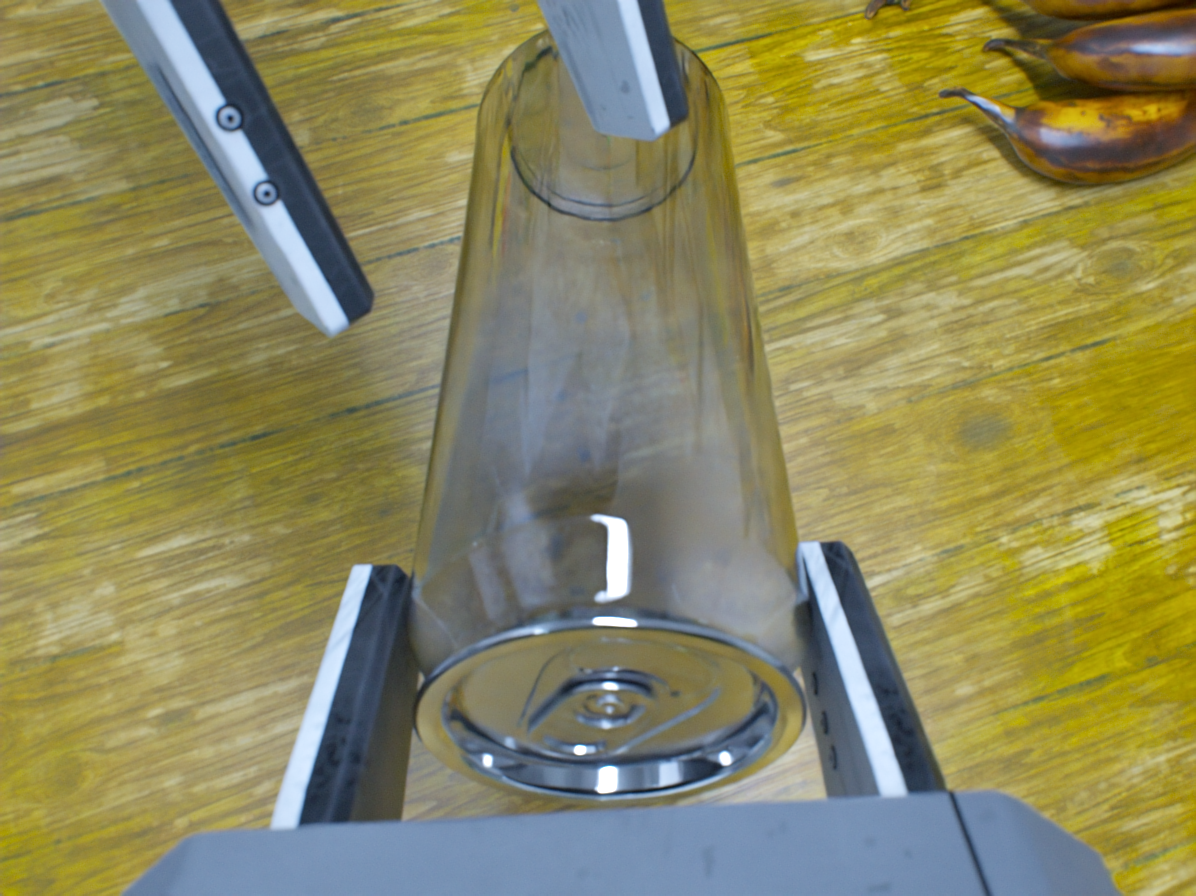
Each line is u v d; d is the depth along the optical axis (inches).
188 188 16.79
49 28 17.67
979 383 16.30
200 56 4.82
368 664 5.85
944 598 15.15
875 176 17.45
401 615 6.44
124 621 14.52
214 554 14.88
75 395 15.57
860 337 16.46
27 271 16.19
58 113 17.14
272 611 14.66
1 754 13.89
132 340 15.89
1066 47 16.78
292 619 14.64
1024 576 15.32
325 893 4.13
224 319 16.07
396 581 6.58
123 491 15.12
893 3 18.65
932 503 15.62
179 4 4.68
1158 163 16.94
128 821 13.69
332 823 4.91
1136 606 15.24
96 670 14.29
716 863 4.16
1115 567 15.42
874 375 16.26
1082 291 16.91
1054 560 15.42
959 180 17.50
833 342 16.41
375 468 15.41
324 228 5.51
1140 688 14.86
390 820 5.85
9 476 15.12
